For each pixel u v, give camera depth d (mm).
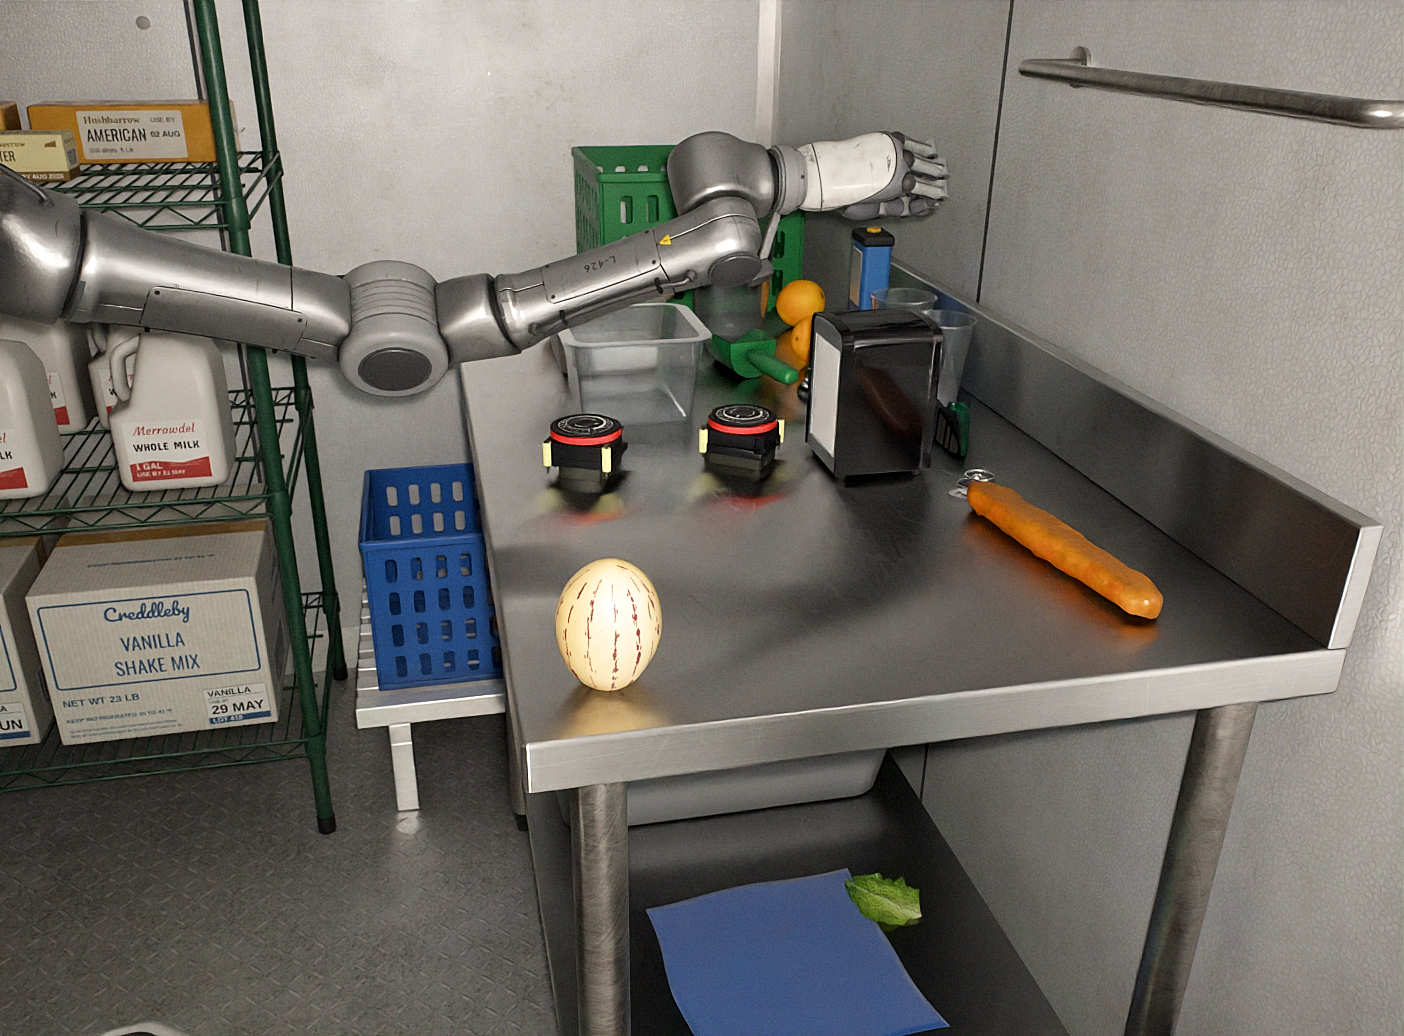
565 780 765
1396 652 842
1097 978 1291
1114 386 1111
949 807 1650
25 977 1696
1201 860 966
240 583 1831
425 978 1701
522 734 759
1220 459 965
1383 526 826
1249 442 976
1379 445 841
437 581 1933
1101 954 1278
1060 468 1190
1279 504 901
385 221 2122
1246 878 1027
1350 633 861
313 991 1678
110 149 1834
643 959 1344
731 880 1464
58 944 1755
